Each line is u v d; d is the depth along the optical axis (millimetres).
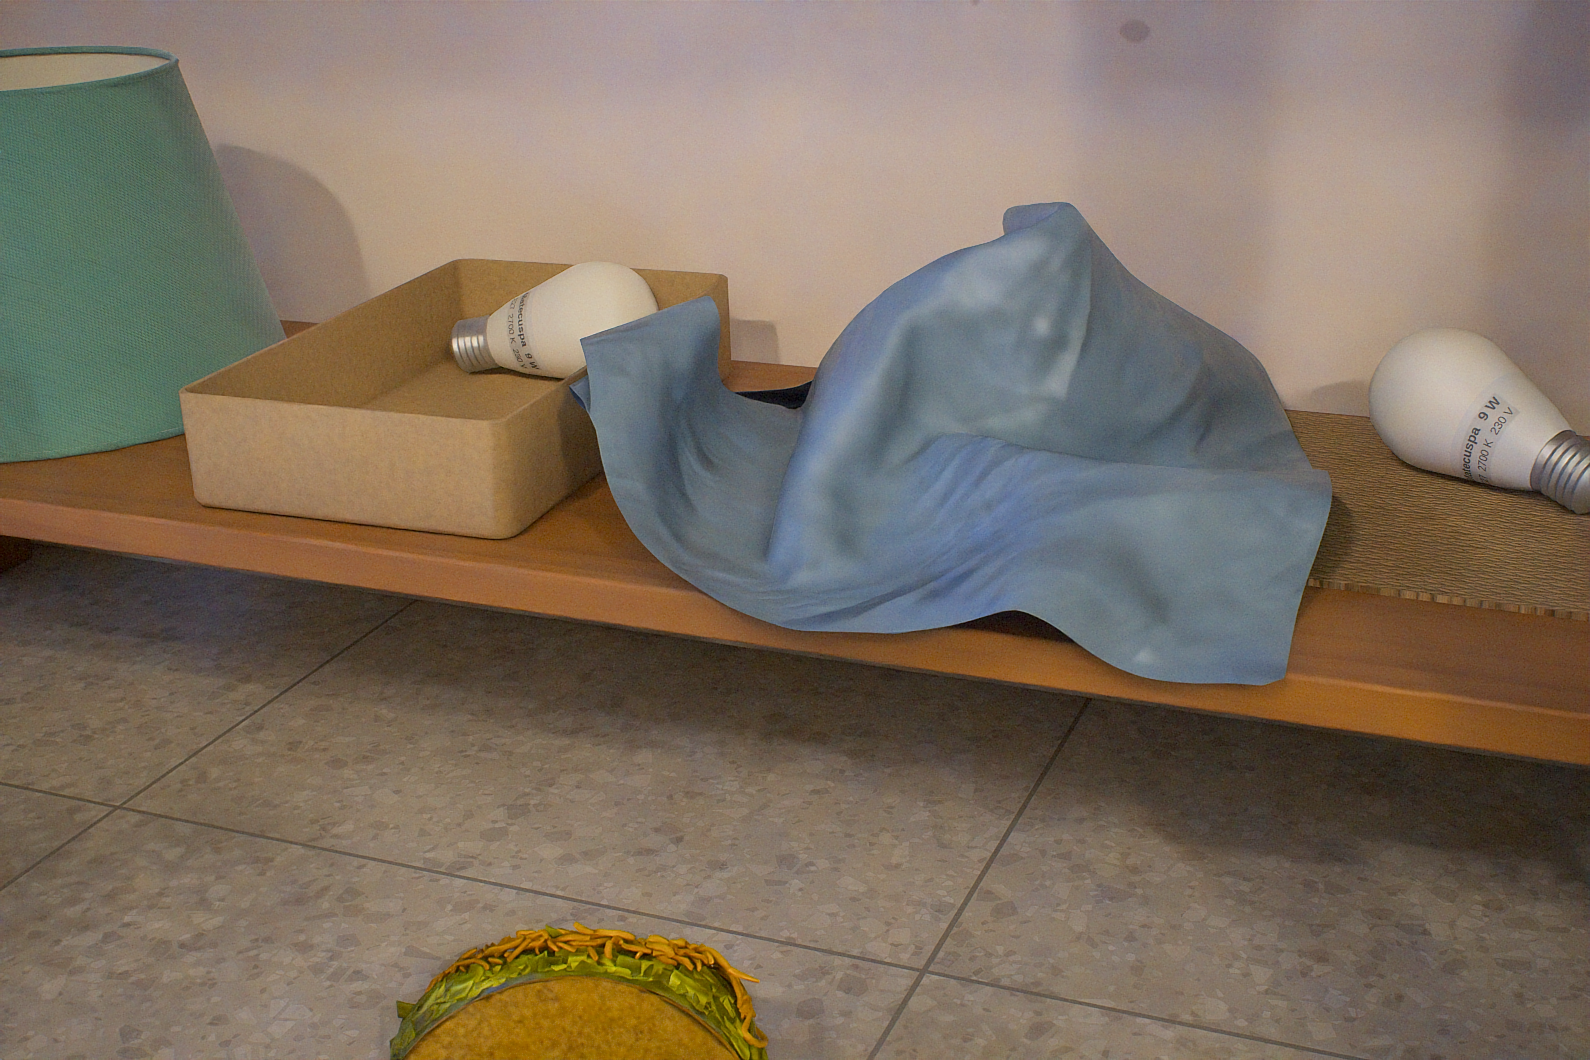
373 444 785
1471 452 776
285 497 809
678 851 890
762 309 1016
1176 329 818
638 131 1008
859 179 972
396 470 785
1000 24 919
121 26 1108
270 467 806
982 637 690
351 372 929
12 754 998
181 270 922
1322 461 831
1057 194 936
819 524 735
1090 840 888
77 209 888
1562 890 838
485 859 889
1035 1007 773
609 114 1011
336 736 1006
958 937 820
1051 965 799
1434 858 865
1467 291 880
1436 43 850
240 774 971
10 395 886
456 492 779
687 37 980
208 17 1084
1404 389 789
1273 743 968
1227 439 828
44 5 1123
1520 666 651
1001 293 756
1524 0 831
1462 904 831
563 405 809
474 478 774
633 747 985
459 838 907
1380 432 809
